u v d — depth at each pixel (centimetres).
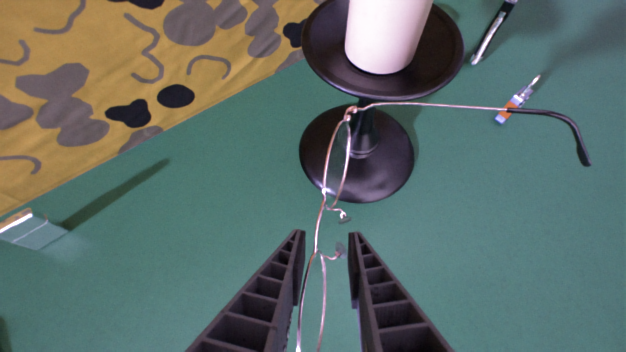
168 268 34.8
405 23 21.8
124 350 31.1
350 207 38.1
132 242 36.2
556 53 50.3
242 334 8.1
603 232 36.4
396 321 8.8
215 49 39.1
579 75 48.0
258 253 35.5
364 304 9.2
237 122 44.2
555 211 37.7
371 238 36.3
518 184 39.4
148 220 37.5
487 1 56.7
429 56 26.4
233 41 39.8
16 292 33.7
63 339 31.6
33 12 25.9
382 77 25.8
